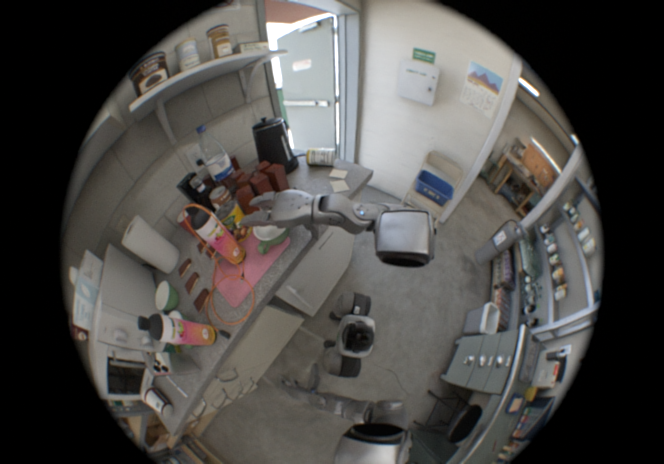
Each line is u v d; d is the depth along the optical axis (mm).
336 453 67
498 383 278
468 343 753
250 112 461
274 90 448
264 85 396
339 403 262
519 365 221
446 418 586
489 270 1243
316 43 475
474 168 848
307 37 416
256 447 514
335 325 1123
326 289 1019
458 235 1482
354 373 416
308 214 276
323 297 1074
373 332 383
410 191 1158
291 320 759
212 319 305
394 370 923
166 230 416
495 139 507
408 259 152
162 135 204
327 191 495
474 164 826
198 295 323
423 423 621
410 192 1152
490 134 513
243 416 695
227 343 280
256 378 730
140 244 223
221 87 261
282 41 483
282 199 286
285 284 452
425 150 1077
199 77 126
